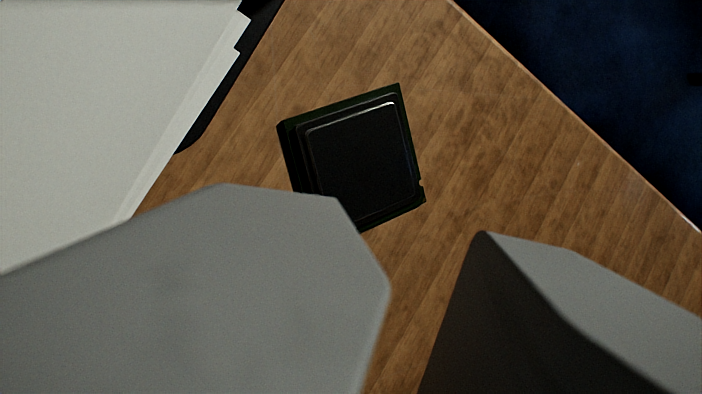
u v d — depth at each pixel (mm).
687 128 1474
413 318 169
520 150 186
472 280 68
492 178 181
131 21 107
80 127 104
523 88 186
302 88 149
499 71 181
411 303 168
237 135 141
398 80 163
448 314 74
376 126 155
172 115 111
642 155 1392
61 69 102
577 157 199
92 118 104
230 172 141
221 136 139
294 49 147
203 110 119
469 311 66
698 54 1483
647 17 1379
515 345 52
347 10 154
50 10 100
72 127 103
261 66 143
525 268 56
